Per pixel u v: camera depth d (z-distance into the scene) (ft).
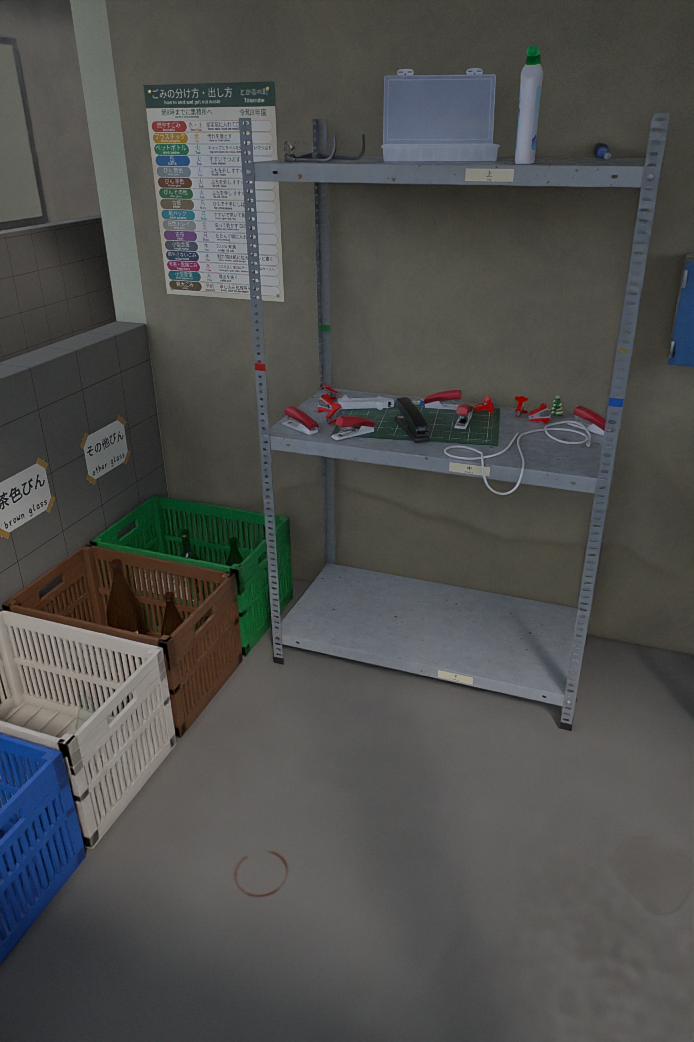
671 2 5.869
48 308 14.939
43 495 7.571
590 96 6.312
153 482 9.351
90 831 5.931
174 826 6.189
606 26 6.074
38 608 7.571
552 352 7.304
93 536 8.413
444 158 5.932
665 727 7.164
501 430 6.984
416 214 7.192
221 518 9.021
